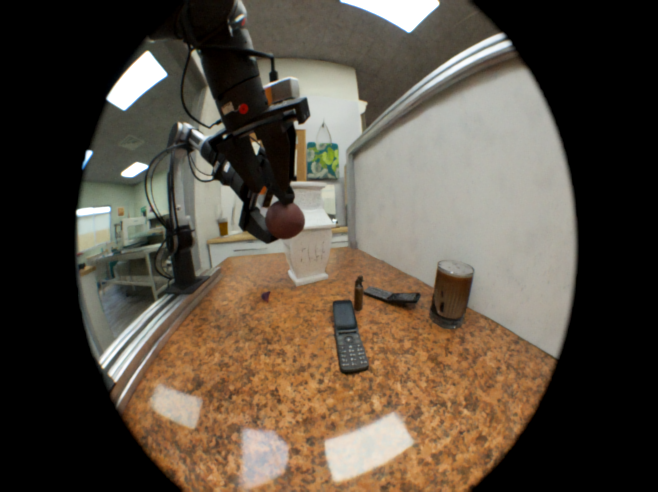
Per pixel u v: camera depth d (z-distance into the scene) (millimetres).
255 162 190
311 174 1512
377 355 220
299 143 1463
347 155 926
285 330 292
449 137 290
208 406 108
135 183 2377
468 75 145
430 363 176
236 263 734
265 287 482
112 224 1403
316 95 1415
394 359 205
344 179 1572
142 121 812
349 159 927
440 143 325
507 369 80
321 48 1132
